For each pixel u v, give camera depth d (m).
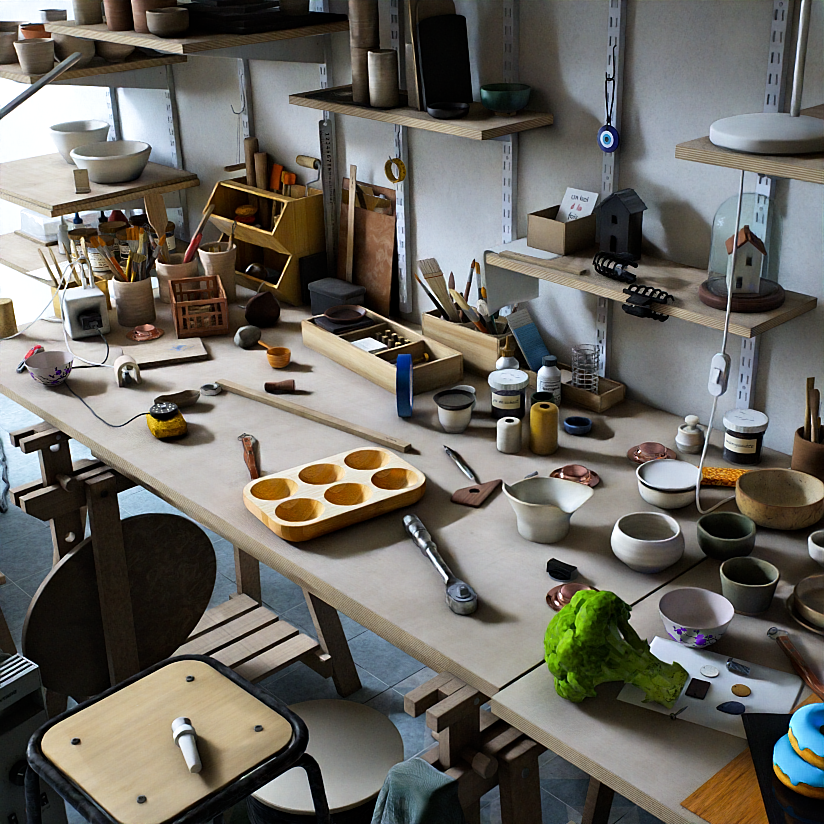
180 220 3.351
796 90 1.540
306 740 1.828
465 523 1.911
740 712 1.470
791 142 1.463
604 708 1.488
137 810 1.693
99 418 2.309
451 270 2.609
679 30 2.013
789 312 1.901
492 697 1.514
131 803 1.706
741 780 1.365
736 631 1.628
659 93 2.079
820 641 1.603
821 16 1.824
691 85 2.027
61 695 2.765
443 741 1.600
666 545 1.730
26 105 3.871
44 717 2.010
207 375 2.495
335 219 2.832
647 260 2.151
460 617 1.675
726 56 1.962
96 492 2.392
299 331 2.716
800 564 1.776
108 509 2.412
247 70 2.929
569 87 2.220
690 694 1.504
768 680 1.530
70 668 2.559
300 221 2.805
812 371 2.021
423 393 2.382
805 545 1.824
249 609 2.978
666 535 1.811
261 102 2.935
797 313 1.920
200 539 2.638
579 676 1.440
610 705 1.493
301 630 3.116
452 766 1.612
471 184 2.485
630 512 1.930
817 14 1.828
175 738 1.795
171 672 1.981
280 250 2.839
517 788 1.632
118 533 2.431
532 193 2.367
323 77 2.707
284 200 2.780
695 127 2.046
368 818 2.210
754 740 1.418
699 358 2.187
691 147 1.532
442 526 1.905
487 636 1.632
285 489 1.985
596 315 2.339
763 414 2.066
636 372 2.308
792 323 2.021
